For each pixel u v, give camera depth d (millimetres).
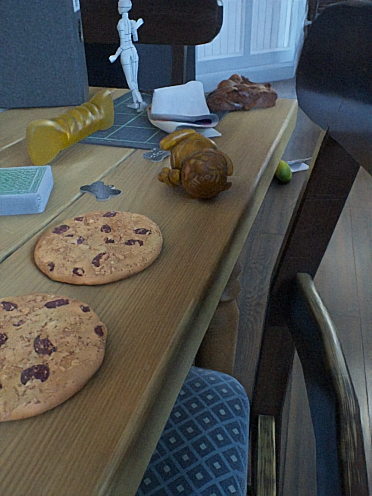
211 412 529
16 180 395
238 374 1220
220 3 832
